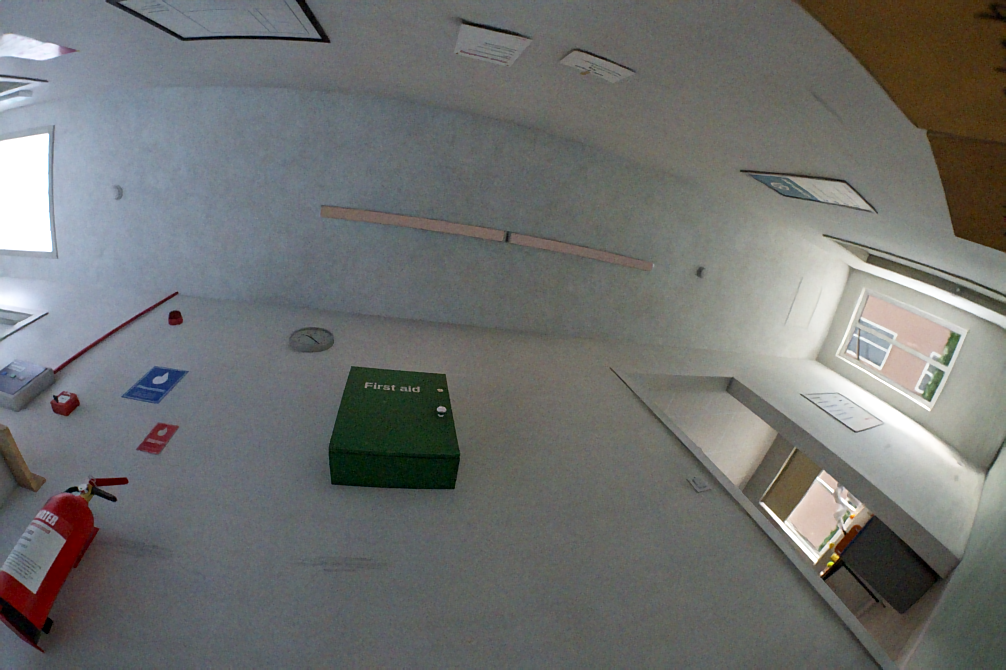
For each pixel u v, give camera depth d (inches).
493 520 39.51
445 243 88.56
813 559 130.35
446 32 34.08
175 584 20.11
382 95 68.72
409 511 38.04
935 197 26.62
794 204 70.86
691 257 107.85
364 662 20.88
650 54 29.54
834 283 135.73
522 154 83.95
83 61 26.97
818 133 30.73
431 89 60.42
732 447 161.09
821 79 20.54
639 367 95.01
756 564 35.77
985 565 16.59
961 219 10.97
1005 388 58.48
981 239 10.51
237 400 46.85
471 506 40.95
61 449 24.42
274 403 49.10
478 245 90.79
